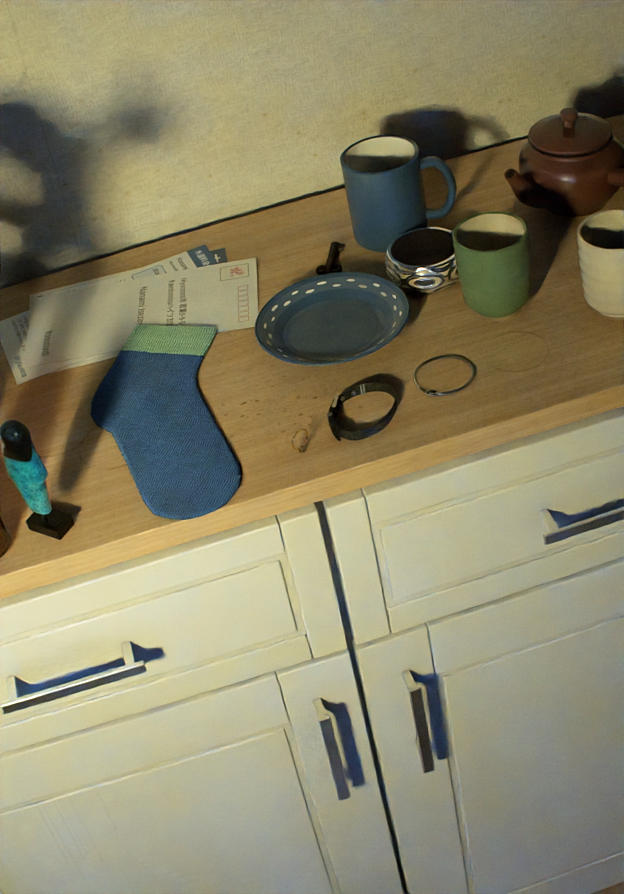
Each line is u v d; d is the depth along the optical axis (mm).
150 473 1188
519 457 1193
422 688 1342
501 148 1516
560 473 1218
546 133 1357
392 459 1165
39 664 1189
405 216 1365
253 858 1441
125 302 1397
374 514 1187
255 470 1176
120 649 1204
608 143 1347
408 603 1265
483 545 1246
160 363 1306
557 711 1425
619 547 1298
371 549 1211
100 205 1463
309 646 1267
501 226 1270
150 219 1490
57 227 1465
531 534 1254
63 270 1469
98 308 1396
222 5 1363
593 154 1339
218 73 1408
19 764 1259
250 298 1365
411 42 1443
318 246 1421
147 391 1272
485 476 1195
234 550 1169
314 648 1267
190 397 1258
